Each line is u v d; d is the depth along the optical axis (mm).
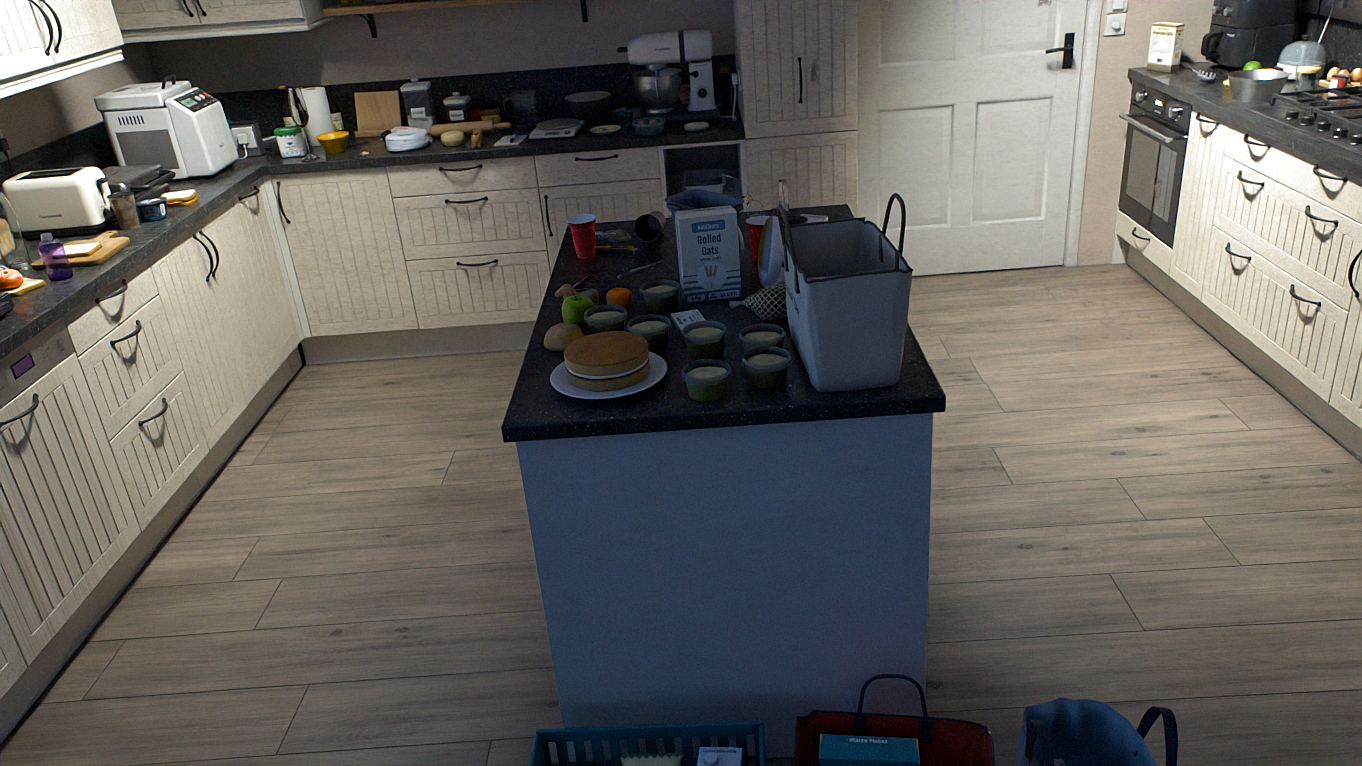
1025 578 2921
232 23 4216
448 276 4426
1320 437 3481
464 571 3151
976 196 4925
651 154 4206
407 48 4597
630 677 2292
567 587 2186
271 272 4258
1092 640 2676
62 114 3958
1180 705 2457
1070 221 4959
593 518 2112
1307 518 3082
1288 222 3516
